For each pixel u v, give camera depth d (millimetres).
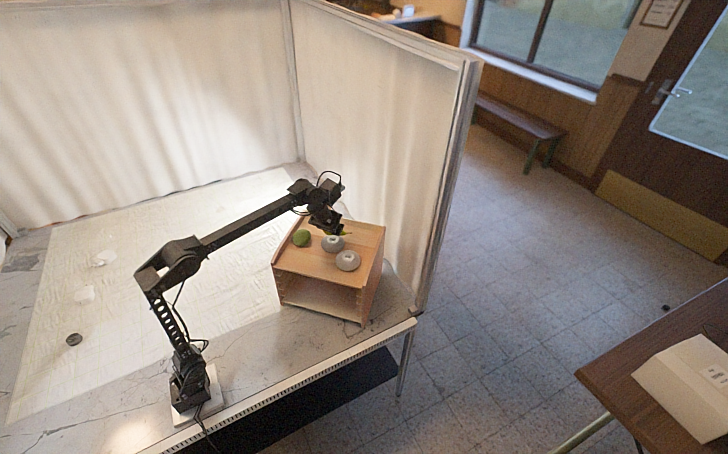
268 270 1507
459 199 3235
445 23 4420
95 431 1032
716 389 766
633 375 888
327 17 1343
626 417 824
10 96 1396
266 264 1534
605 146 3096
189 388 1004
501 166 3678
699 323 1013
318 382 1720
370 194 1495
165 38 1518
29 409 1081
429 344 2118
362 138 1397
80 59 1434
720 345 962
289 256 1245
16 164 1536
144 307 1361
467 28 4241
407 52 971
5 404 1095
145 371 1167
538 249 2735
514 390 1905
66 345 1241
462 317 2263
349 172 1633
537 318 2254
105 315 1334
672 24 2469
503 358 2047
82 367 1179
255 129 1955
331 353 1215
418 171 1102
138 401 1094
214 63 1660
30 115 1455
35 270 1511
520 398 1873
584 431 1543
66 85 1453
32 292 1421
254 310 1351
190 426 1043
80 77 1464
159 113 1677
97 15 1378
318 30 1449
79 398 1103
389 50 1046
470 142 4082
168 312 849
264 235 1677
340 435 1739
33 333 1279
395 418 1799
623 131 2919
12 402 1098
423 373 1980
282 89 1896
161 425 1041
